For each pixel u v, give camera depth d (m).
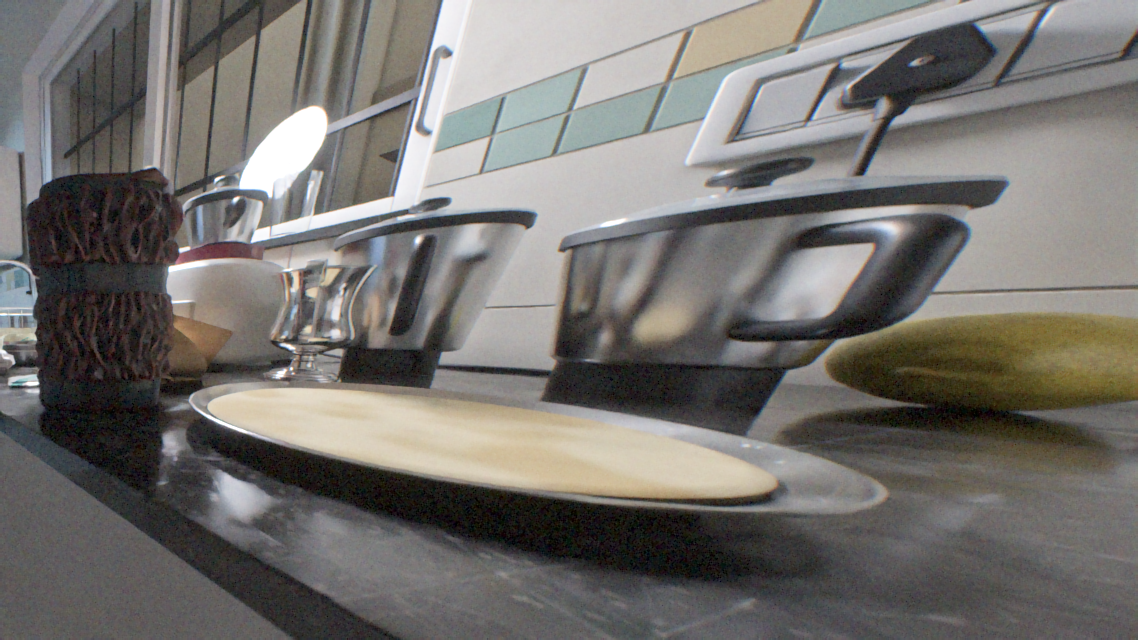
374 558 0.083
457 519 0.099
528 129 0.377
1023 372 0.180
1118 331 0.171
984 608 0.067
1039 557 0.080
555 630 0.063
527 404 0.191
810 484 0.099
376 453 0.125
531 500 0.096
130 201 0.189
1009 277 0.230
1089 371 0.172
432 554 0.084
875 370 0.211
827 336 0.173
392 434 0.146
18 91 1.295
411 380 0.329
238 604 0.105
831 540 0.087
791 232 0.186
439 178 0.437
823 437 0.161
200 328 0.347
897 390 0.207
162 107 0.878
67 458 0.159
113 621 0.172
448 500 0.109
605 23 0.331
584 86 0.345
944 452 0.142
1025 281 0.227
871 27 0.249
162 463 0.141
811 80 0.262
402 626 0.064
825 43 0.261
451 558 0.083
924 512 0.099
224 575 0.093
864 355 0.214
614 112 0.335
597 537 0.090
